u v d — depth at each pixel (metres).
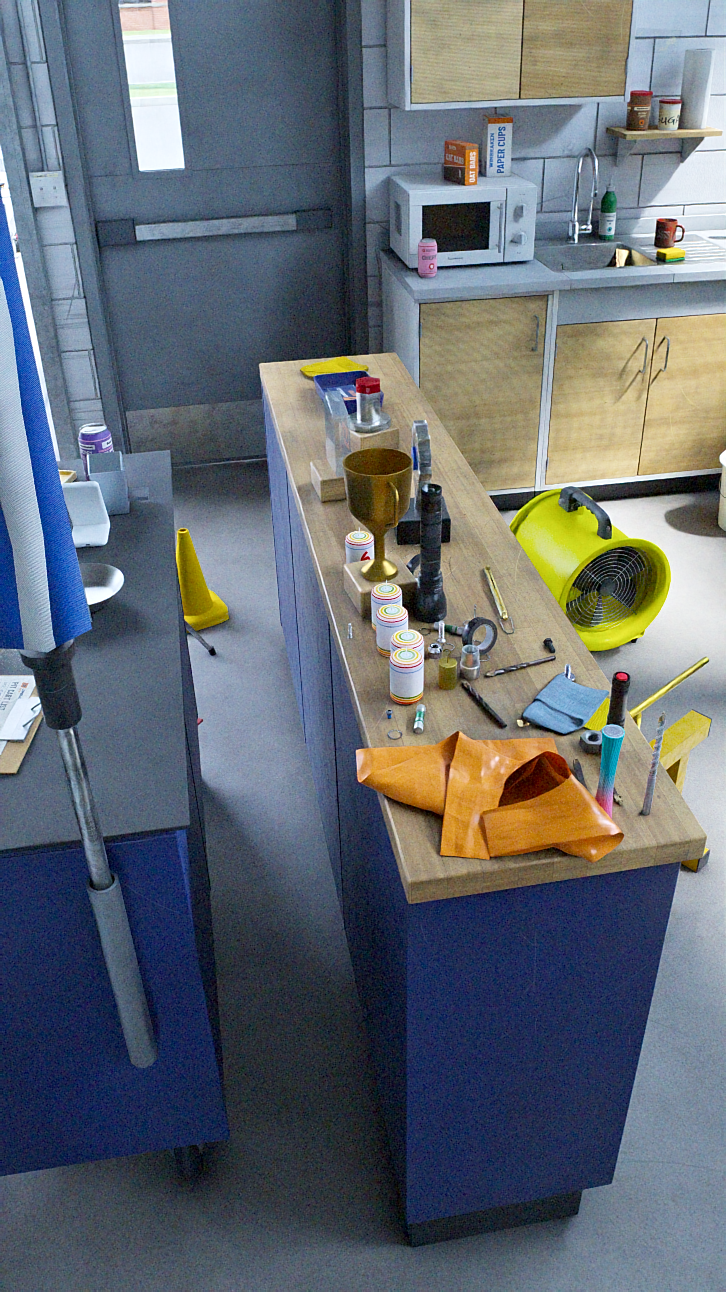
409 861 1.247
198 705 3.055
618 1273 1.697
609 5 3.367
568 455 3.947
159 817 1.322
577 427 3.889
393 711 1.496
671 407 3.912
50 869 1.330
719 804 2.644
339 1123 1.940
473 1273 1.705
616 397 3.849
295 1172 1.861
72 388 4.065
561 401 3.820
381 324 4.144
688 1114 1.934
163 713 1.506
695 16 3.717
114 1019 1.509
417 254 3.639
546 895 1.298
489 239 3.654
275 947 2.297
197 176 3.869
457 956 1.332
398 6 3.346
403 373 2.710
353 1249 1.744
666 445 3.997
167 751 1.433
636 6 3.382
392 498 1.608
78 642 1.670
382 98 3.692
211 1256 1.739
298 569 2.314
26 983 1.436
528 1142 1.612
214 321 4.175
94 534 1.961
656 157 3.971
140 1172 1.867
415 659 1.478
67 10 3.504
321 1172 1.860
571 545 3.064
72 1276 1.714
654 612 3.148
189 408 4.351
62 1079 1.563
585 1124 1.613
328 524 1.995
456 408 3.760
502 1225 1.755
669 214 4.101
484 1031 1.431
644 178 4.007
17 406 0.935
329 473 2.072
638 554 3.108
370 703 1.514
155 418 4.349
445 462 2.226
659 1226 1.760
